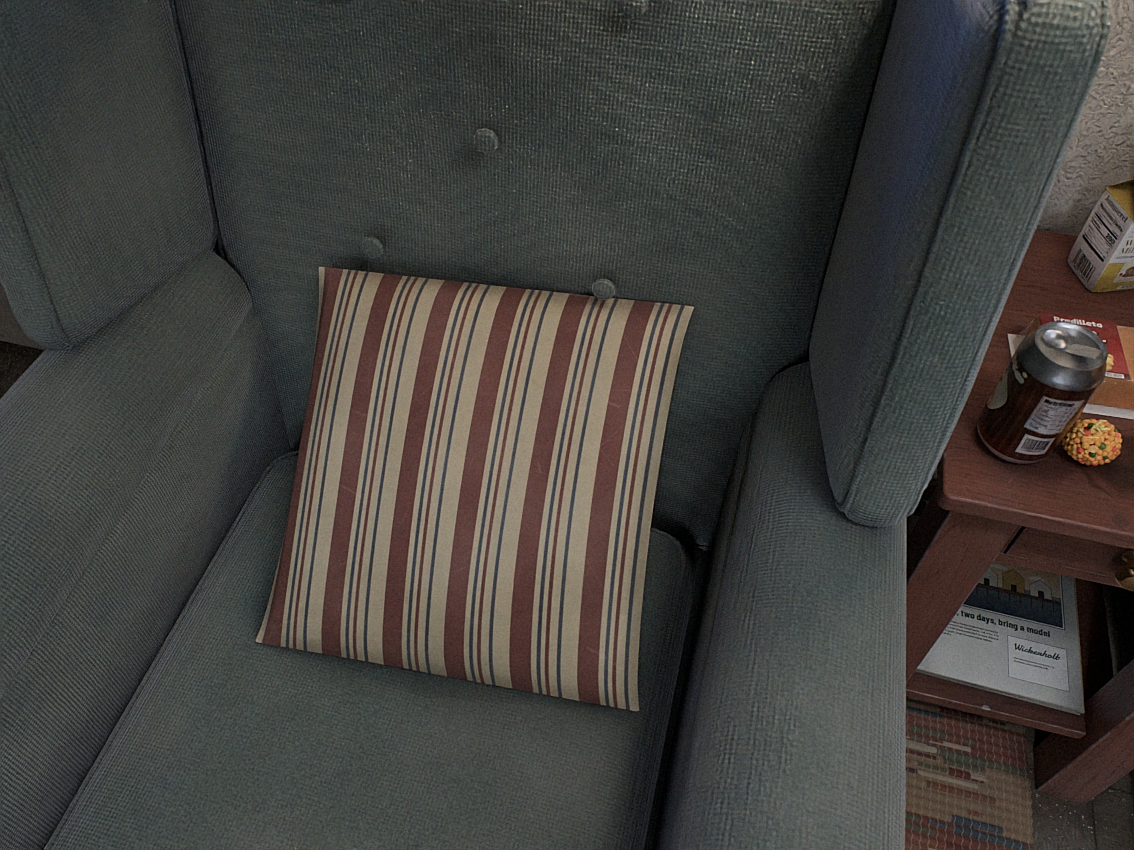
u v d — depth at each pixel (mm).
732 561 742
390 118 800
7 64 666
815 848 554
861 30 658
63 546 756
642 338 809
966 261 537
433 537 789
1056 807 1190
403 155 820
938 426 621
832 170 732
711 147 733
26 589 725
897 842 586
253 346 985
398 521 797
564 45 710
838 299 711
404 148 816
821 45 666
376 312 842
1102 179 989
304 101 810
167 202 857
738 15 667
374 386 817
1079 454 797
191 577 959
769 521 728
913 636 1005
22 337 1659
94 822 768
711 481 959
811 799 572
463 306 834
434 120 785
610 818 769
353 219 876
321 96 802
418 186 837
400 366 815
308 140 834
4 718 724
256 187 881
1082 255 955
